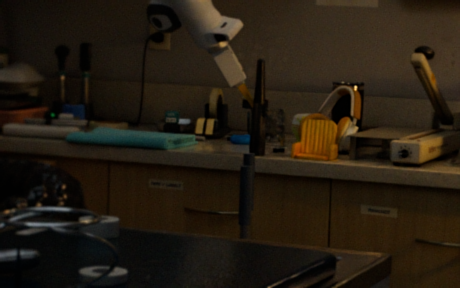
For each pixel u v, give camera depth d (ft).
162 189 10.725
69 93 13.194
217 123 11.666
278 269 5.331
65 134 11.076
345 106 11.206
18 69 12.632
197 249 5.708
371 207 10.110
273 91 12.425
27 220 6.870
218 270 5.263
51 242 5.742
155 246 5.742
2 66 13.137
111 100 13.036
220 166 10.435
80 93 12.701
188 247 5.748
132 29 12.957
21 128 11.157
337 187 10.194
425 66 10.199
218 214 10.455
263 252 5.697
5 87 12.568
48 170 7.928
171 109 12.815
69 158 11.002
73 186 7.782
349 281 5.628
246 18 12.524
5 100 11.662
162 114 12.853
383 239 10.101
